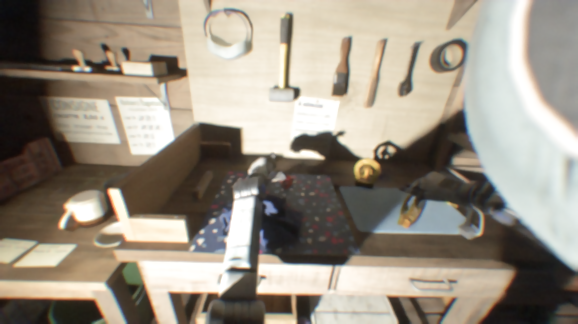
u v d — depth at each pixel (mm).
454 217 745
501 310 1203
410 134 1073
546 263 604
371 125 1049
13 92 980
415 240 641
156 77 792
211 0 821
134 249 554
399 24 867
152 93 900
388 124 1048
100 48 910
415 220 700
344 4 834
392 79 958
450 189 503
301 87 965
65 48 907
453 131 1047
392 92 983
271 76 943
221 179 881
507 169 64
